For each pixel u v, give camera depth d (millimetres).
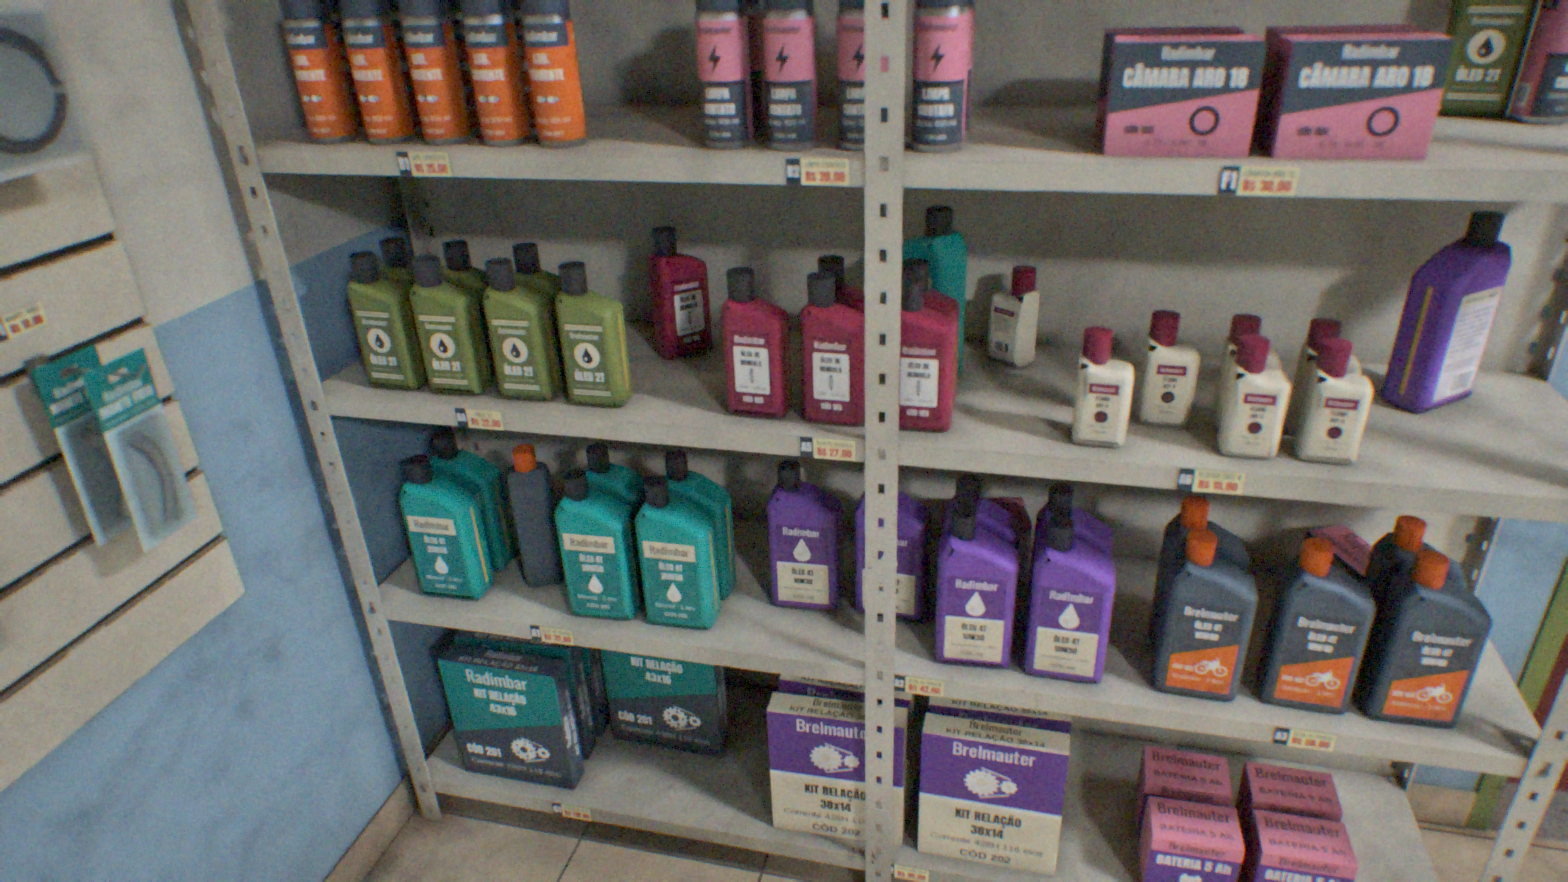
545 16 1111
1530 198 932
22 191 1014
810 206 1469
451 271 1381
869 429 1211
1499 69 1117
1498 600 1504
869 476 1242
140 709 1226
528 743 1684
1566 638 2126
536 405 1348
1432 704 1236
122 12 1125
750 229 1508
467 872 1689
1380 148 973
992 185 1046
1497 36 1105
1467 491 1073
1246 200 1321
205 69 1240
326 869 1594
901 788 1525
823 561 1463
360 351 1569
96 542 1093
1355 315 1354
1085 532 1339
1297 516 1507
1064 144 1095
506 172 1175
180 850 1305
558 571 1587
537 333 1306
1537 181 925
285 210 1390
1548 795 1216
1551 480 1084
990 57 1316
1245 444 1137
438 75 1180
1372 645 1267
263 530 1400
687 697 1719
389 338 1365
